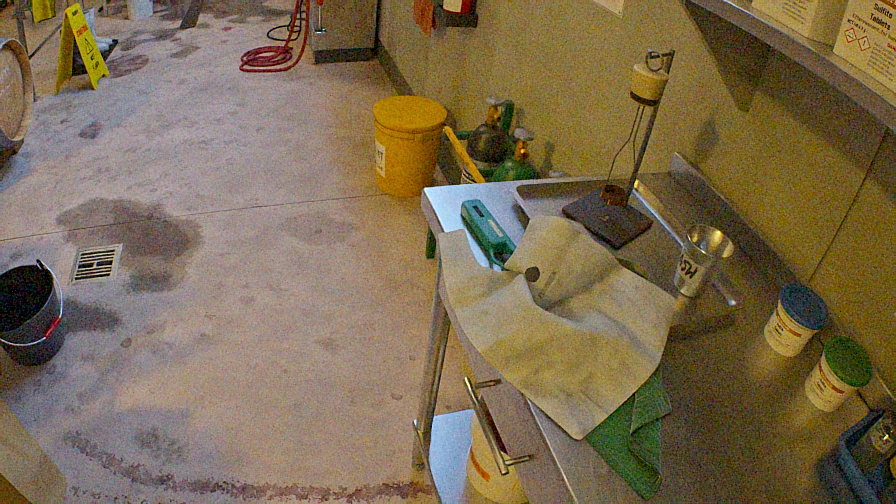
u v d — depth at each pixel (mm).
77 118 2834
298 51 3805
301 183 2486
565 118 1535
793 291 710
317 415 1573
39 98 3048
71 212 2146
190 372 1618
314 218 2297
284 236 2186
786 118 801
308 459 1453
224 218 2233
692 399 637
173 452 1388
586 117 1430
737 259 881
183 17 4443
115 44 3807
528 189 942
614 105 1300
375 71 3598
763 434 596
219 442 1445
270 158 2628
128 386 1529
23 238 1967
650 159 1198
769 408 629
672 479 546
